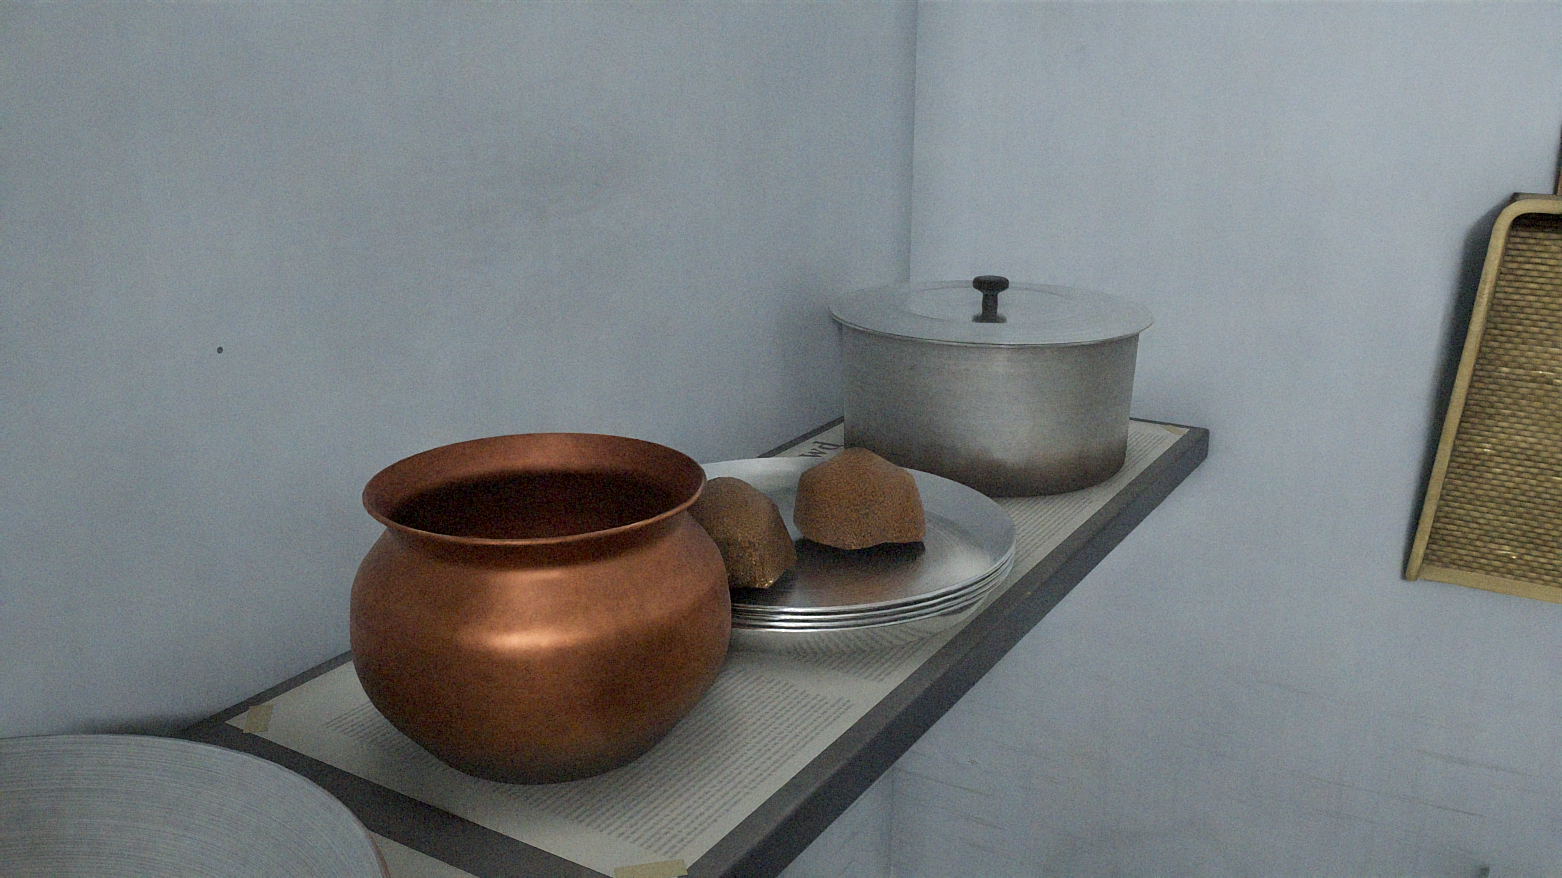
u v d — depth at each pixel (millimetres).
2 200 578
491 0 810
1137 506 1059
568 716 594
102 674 654
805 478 905
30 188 588
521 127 850
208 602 702
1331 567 1212
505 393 874
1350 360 1161
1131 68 1199
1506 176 1065
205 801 542
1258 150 1159
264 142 689
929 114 1310
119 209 626
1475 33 1053
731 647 784
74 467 626
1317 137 1132
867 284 1286
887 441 1069
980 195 1302
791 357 1183
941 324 1048
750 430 1143
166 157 643
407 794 635
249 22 670
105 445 638
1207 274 1208
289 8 689
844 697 731
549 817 617
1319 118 1128
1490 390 1090
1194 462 1201
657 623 609
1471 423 1104
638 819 616
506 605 590
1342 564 1206
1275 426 1208
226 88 665
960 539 922
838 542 883
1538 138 1047
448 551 594
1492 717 1169
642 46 941
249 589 723
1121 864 1397
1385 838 1244
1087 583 1341
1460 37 1059
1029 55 1244
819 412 1242
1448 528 1135
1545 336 1059
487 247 840
